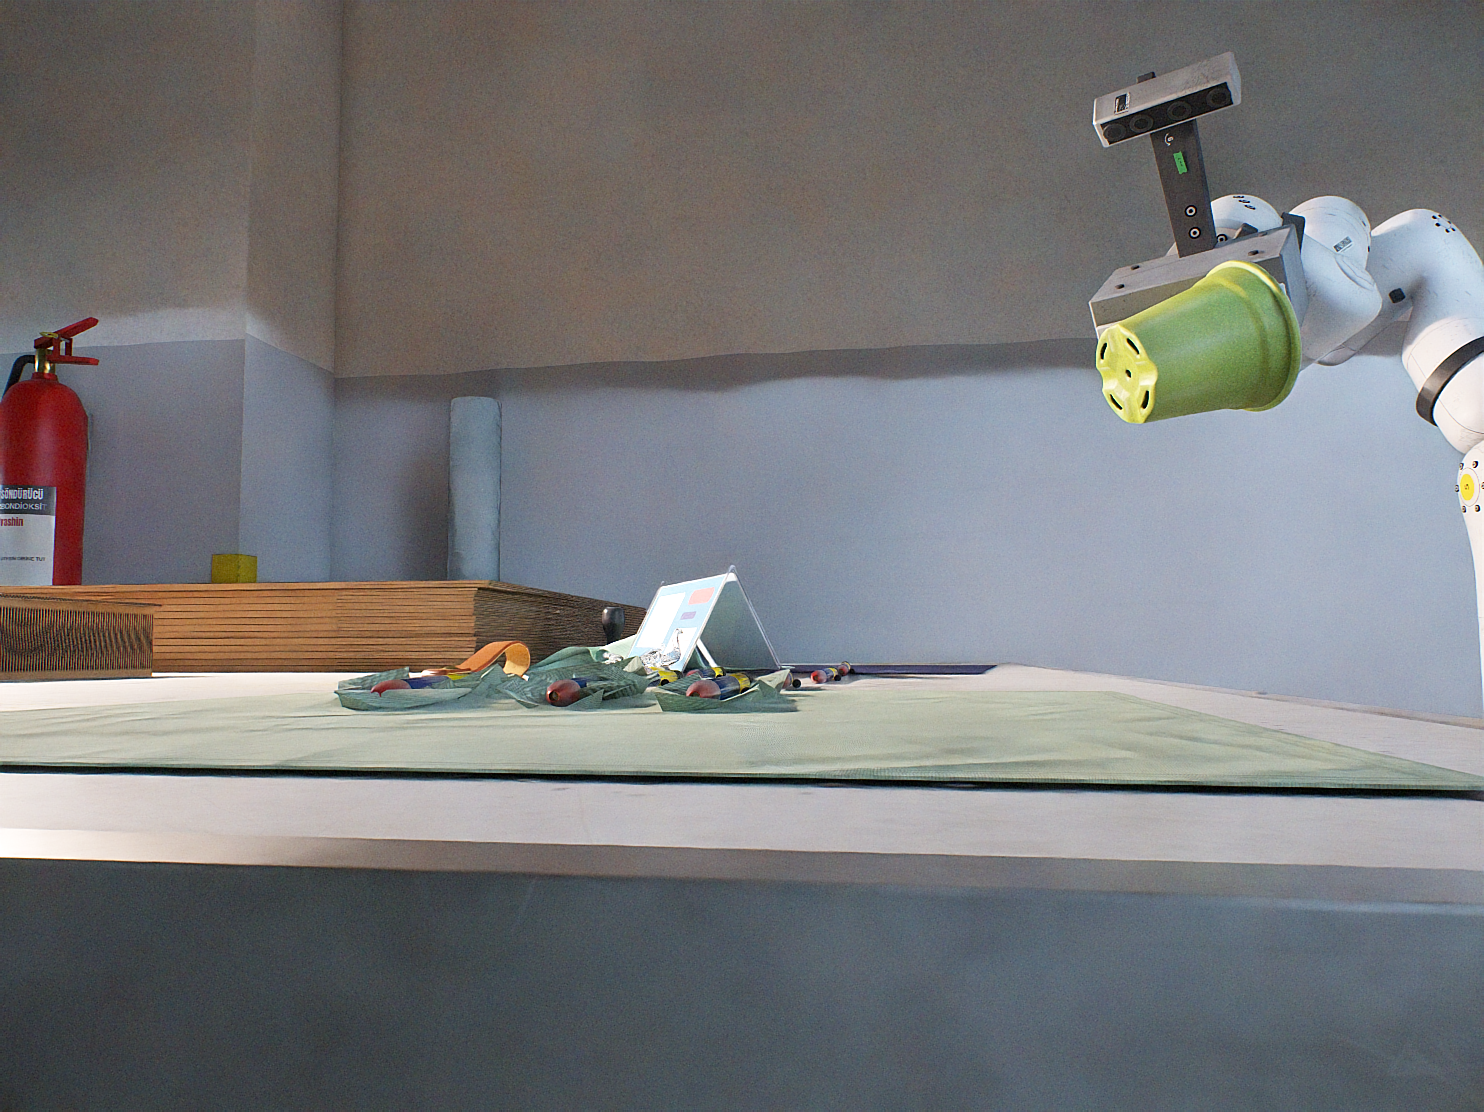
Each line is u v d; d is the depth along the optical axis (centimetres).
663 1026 8.4
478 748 19.2
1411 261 109.8
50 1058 9.2
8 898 9.4
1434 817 12.0
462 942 8.7
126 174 212.3
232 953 9.0
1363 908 7.6
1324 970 7.6
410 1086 8.7
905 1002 8.1
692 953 8.4
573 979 8.5
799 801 13.4
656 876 8.5
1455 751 19.9
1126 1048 7.8
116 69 214.5
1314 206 104.4
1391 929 7.6
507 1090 8.5
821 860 9.1
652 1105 8.3
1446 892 7.9
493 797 13.8
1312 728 26.0
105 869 9.3
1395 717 30.2
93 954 9.2
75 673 89.4
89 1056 9.2
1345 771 15.1
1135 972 7.8
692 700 30.8
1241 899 7.8
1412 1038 7.5
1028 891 8.0
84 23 216.6
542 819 12.0
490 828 11.4
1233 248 75.5
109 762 16.9
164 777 16.2
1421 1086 7.5
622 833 11.0
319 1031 8.8
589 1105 8.4
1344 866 8.8
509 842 10.0
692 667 103.7
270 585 112.8
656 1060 8.4
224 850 9.7
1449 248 109.1
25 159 216.5
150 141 212.0
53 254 213.8
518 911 8.6
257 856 9.4
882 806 12.9
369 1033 8.8
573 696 33.3
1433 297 109.0
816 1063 8.1
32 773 16.8
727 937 8.3
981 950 8.0
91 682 74.2
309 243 227.1
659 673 57.1
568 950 8.5
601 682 36.5
